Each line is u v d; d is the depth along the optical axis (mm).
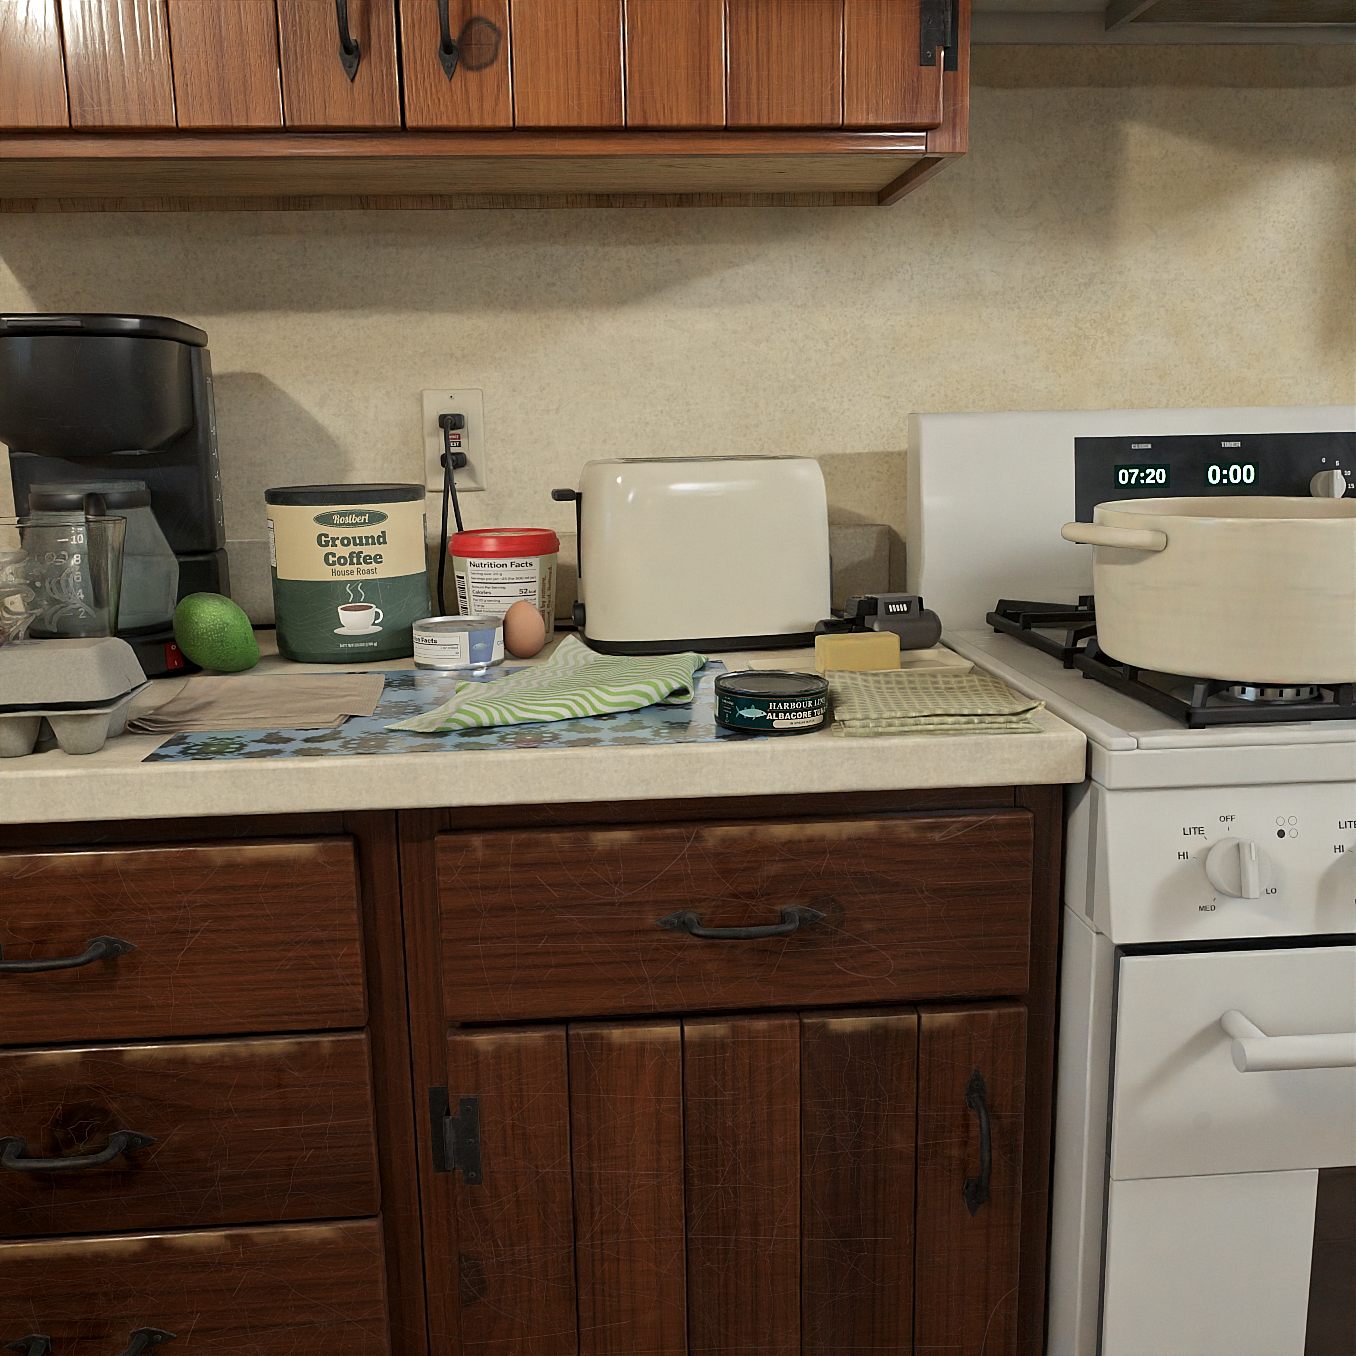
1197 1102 958
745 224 1495
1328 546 935
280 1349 1028
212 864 953
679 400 1526
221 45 1123
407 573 1296
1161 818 949
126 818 917
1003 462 1438
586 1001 993
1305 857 954
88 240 1447
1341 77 1512
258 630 1503
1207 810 952
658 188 1440
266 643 1413
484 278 1485
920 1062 1023
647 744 946
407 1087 1016
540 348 1503
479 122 1149
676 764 937
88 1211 995
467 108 1146
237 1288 1016
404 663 1281
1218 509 1183
